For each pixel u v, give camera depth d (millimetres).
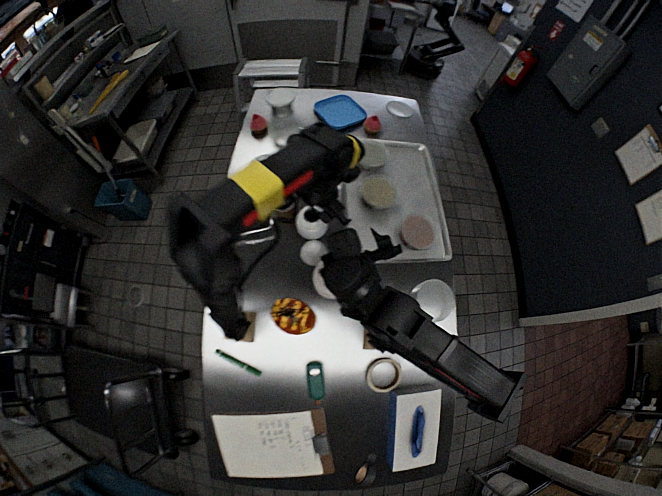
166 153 1751
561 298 1136
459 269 1628
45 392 870
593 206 879
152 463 658
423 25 3173
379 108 877
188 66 1684
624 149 563
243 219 238
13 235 576
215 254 200
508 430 1242
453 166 1926
